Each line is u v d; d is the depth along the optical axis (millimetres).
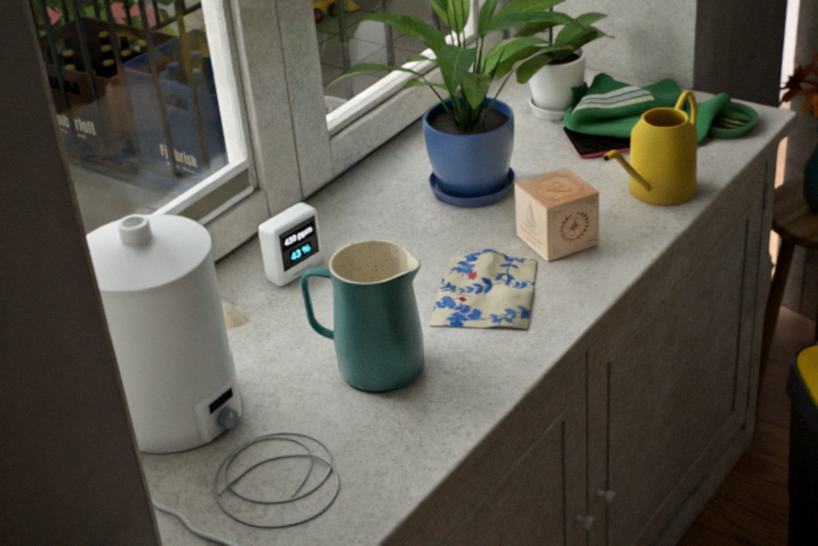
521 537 1849
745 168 2088
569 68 2205
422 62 2279
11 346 1202
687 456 2338
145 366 1546
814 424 1995
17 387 1221
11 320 1193
